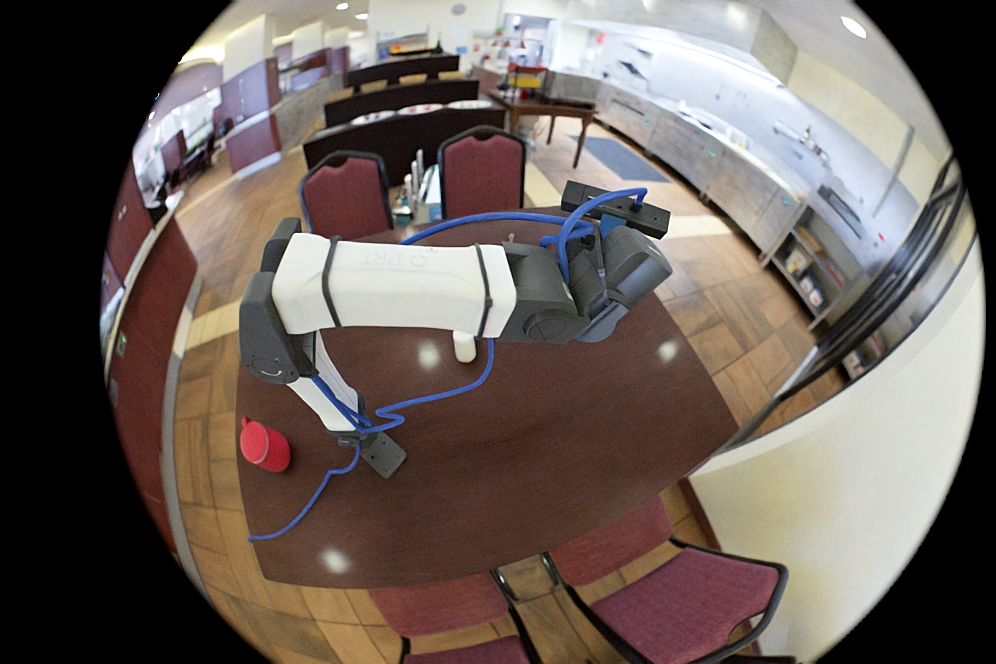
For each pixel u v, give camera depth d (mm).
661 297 1925
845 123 1239
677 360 703
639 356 692
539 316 231
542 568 878
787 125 1959
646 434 572
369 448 449
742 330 1887
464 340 546
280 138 2422
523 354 647
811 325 2056
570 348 676
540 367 635
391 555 340
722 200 2790
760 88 2074
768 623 143
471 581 510
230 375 990
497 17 3518
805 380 1212
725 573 370
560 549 609
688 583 405
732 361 1690
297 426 434
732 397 1518
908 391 226
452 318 218
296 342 184
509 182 1210
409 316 205
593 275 256
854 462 369
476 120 2061
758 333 1906
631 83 3671
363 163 869
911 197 749
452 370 595
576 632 669
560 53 4680
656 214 298
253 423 322
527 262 245
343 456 432
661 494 1136
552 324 239
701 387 663
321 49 3056
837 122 1337
